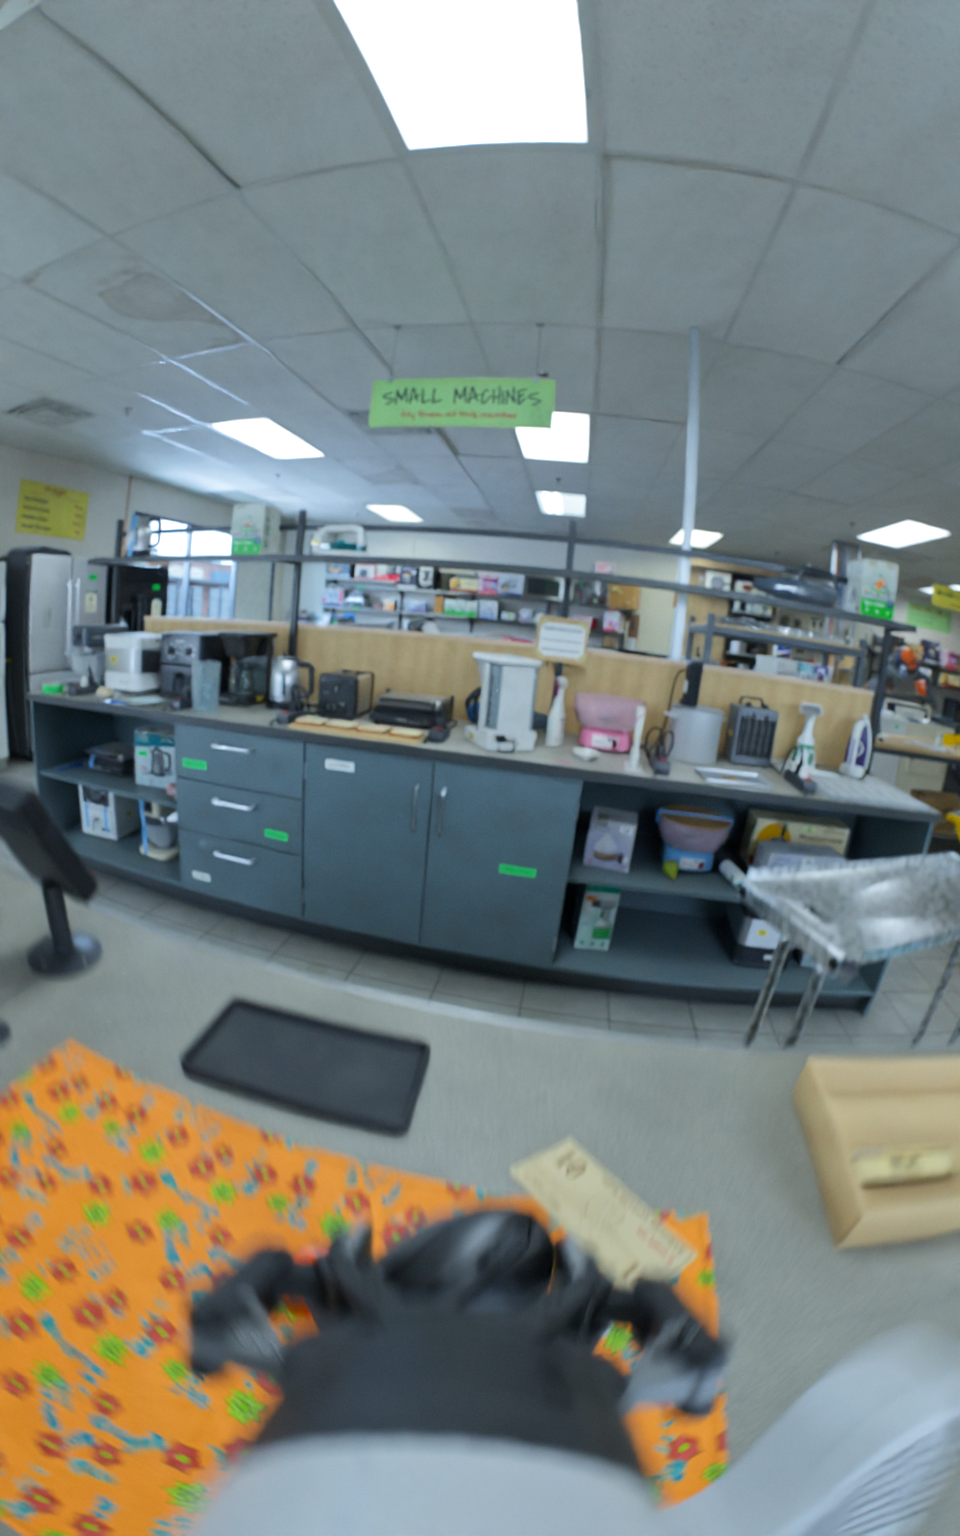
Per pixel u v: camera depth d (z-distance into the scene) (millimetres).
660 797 2454
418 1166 386
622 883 1973
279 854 2199
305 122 1015
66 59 513
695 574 8312
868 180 840
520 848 1981
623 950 2190
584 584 8480
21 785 490
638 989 2070
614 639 8527
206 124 958
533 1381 55
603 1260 294
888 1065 419
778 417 2830
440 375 3066
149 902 2383
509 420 2440
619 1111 454
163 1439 125
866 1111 403
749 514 5342
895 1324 179
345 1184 358
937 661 7321
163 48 600
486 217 1520
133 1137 358
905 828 1828
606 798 2507
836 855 1872
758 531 6023
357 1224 167
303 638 2705
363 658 2658
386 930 2158
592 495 5753
